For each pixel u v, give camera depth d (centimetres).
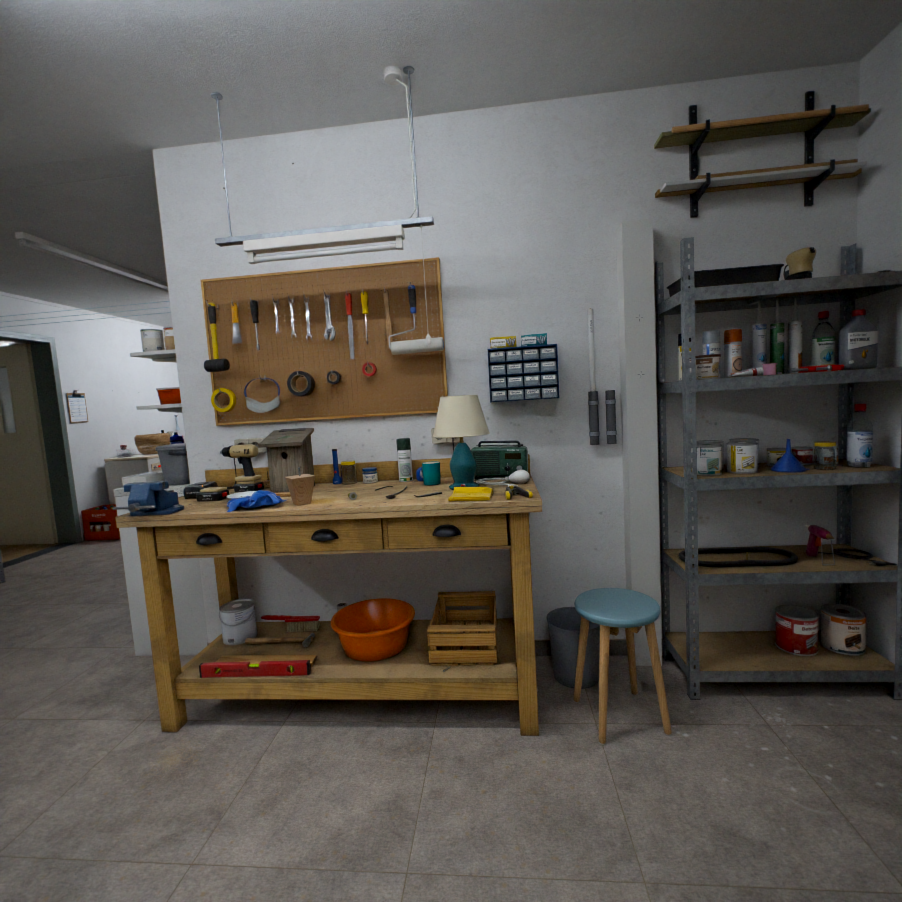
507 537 176.5
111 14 153.4
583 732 181.6
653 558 217.3
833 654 201.3
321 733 190.2
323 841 142.6
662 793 152.1
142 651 261.6
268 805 156.9
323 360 231.1
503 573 235.1
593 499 227.3
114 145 226.0
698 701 195.4
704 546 224.4
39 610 336.1
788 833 136.0
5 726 207.3
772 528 220.5
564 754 171.1
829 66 199.9
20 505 522.3
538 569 233.2
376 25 164.5
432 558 237.9
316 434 237.5
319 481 236.6
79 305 525.3
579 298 218.8
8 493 522.7
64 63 172.9
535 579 233.9
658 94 207.3
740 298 206.2
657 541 216.4
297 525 181.8
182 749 186.0
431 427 231.5
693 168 207.4
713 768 160.8
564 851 134.8
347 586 243.8
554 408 224.8
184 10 153.6
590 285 217.8
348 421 235.2
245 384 236.1
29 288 449.5
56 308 511.1
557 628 207.9
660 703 177.2
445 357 226.3
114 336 587.3
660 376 218.8
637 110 208.7
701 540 224.2
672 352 217.2
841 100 200.7
